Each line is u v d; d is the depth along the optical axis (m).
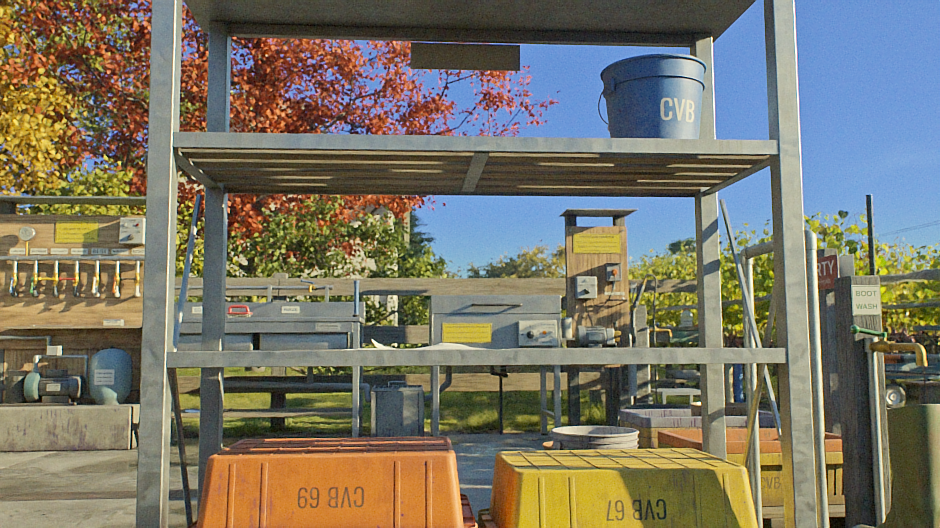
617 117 1.922
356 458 1.669
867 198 6.926
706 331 2.144
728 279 9.729
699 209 2.183
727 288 9.668
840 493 2.791
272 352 1.601
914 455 1.821
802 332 1.684
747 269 2.228
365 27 2.163
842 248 7.223
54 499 3.572
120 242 5.770
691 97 1.884
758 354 1.675
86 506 3.421
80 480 4.088
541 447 5.273
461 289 6.467
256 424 6.826
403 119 19.605
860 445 2.241
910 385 7.216
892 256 11.064
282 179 1.997
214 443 2.022
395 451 1.732
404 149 1.659
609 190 2.164
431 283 6.453
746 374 2.211
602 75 1.985
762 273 8.528
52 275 5.786
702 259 2.162
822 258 3.255
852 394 2.268
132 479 4.106
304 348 5.454
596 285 5.954
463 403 8.835
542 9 2.063
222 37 2.119
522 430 6.276
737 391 8.110
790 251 1.699
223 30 2.121
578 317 5.990
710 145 1.709
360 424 5.871
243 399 9.797
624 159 1.801
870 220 6.898
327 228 11.333
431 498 1.661
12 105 14.793
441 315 5.425
